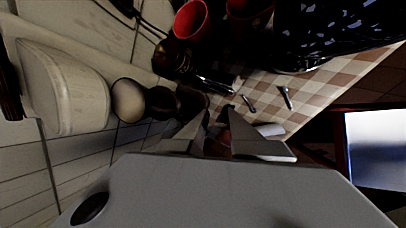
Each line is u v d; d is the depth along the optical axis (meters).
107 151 0.388
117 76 0.175
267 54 0.244
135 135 0.462
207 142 1.220
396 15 0.069
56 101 0.069
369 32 0.082
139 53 0.266
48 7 0.140
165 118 0.208
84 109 0.081
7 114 0.112
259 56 0.252
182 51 0.237
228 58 0.283
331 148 0.754
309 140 0.564
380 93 0.614
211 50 0.299
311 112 0.229
